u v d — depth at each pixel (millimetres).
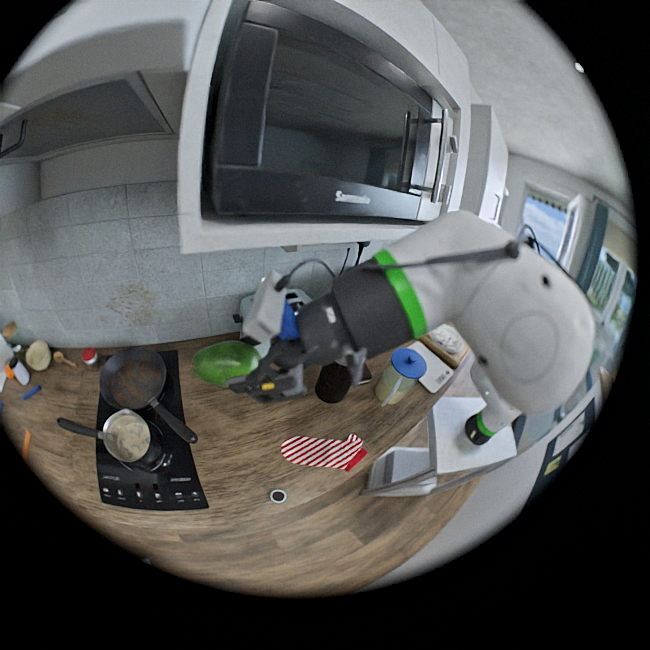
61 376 273
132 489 124
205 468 260
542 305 56
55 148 174
